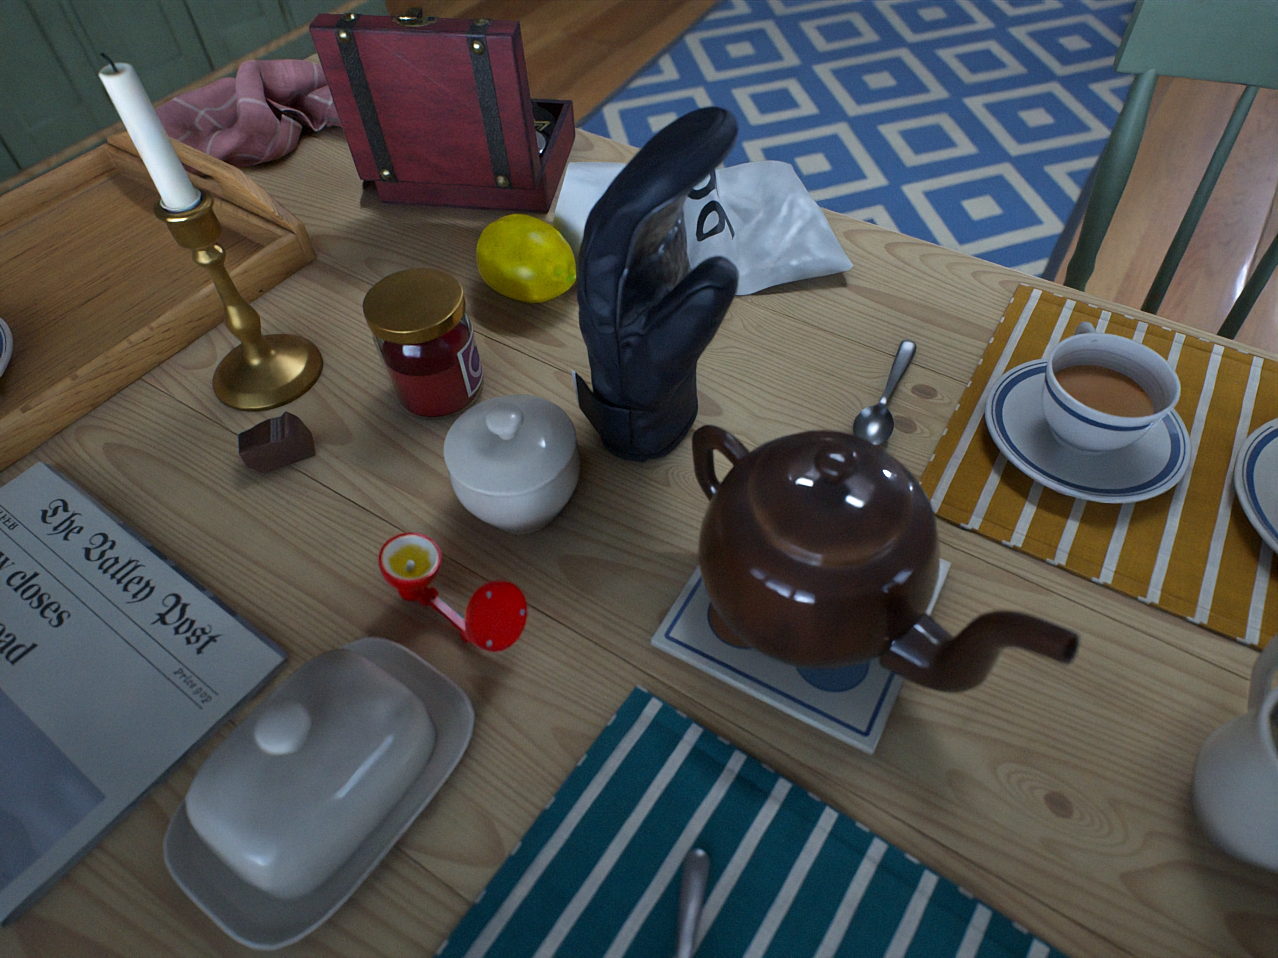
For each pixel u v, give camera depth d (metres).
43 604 0.583
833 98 2.497
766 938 0.449
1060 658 0.399
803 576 0.456
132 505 0.645
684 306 0.512
